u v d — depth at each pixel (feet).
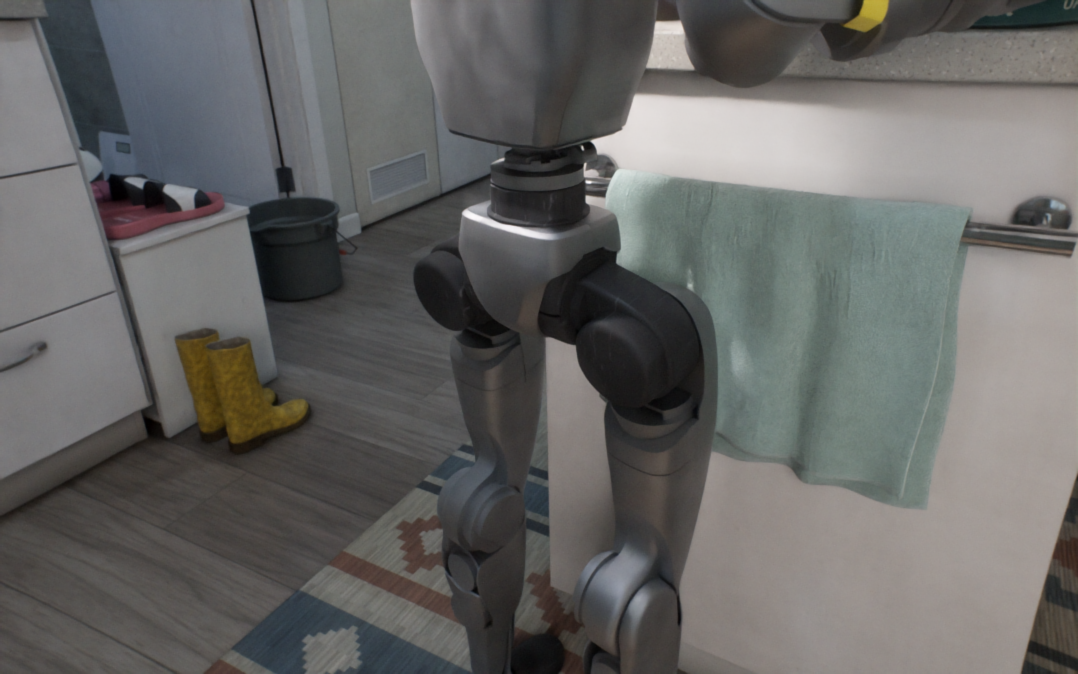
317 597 4.265
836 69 2.282
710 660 3.673
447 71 2.109
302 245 7.709
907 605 2.927
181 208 5.531
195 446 5.623
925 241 2.152
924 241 2.153
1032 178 2.213
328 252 7.951
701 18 1.349
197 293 5.658
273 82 8.761
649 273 2.586
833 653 3.179
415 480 5.190
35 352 4.668
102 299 5.000
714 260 2.462
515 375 2.850
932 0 1.416
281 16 8.334
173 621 4.177
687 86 2.581
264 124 8.862
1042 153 2.180
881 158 2.376
